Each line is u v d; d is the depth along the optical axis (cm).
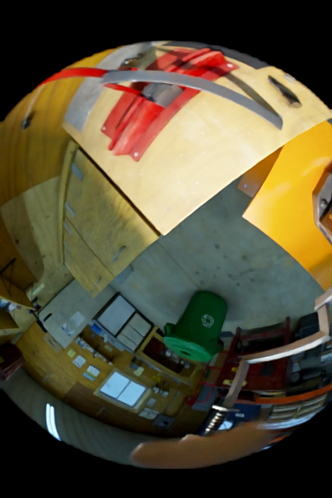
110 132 23.2
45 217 67.8
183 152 21.6
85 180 48.8
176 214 30.2
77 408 135.6
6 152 12.2
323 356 69.9
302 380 144.0
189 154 21.4
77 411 126.7
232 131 15.6
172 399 287.1
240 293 149.6
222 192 102.4
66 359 203.8
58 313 213.3
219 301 161.0
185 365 337.5
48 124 20.7
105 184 45.3
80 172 47.2
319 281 34.0
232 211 107.2
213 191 23.7
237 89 9.2
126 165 28.2
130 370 280.6
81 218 65.9
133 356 305.2
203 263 151.8
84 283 133.2
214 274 152.9
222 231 121.6
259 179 80.9
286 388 70.2
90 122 23.2
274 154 63.8
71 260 115.8
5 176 20.1
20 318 115.2
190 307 160.6
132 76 6.0
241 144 16.4
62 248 109.1
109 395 221.5
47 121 18.9
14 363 62.5
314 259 32.4
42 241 82.6
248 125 13.6
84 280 126.3
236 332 180.4
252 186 86.7
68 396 146.3
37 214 58.4
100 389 207.9
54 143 32.3
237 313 170.1
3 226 35.1
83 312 248.8
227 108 13.0
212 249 137.0
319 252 30.2
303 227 30.6
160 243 165.0
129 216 48.7
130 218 49.1
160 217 32.5
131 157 25.6
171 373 275.9
